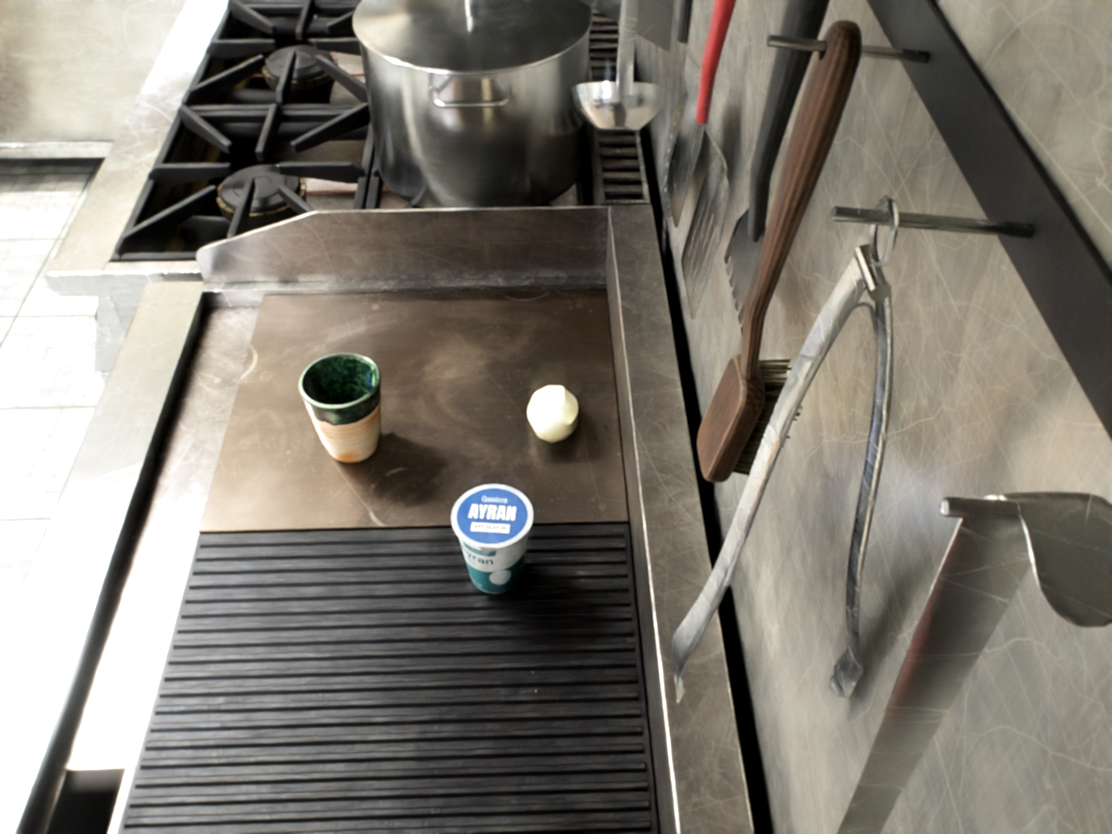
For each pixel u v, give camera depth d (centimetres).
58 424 233.3
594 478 107.7
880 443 38.6
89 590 96.7
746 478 79.5
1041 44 32.1
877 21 47.2
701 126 78.8
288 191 139.4
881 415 37.6
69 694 90.4
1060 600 22.7
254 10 184.9
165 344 121.2
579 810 82.9
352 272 128.8
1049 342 32.0
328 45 171.3
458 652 93.0
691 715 76.4
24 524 213.1
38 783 84.7
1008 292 34.7
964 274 38.2
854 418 51.9
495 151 127.9
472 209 122.6
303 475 107.9
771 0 67.9
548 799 83.7
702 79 65.9
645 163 152.8
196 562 100.3
